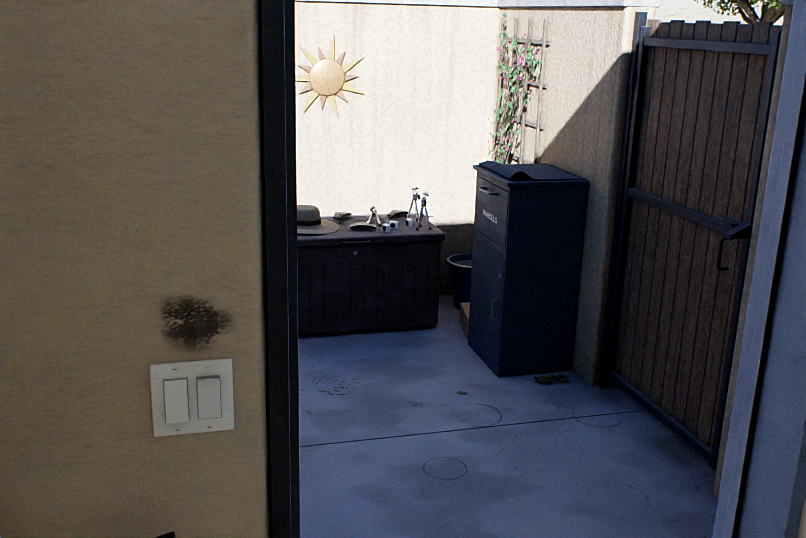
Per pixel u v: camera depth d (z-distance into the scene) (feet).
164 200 3.739
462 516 10.082
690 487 10.844
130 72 3.553
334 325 15.470
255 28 3.650
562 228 13.516
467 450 11.618
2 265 3.639
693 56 11.021
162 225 3.768
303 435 11.909
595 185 13.236
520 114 15.904
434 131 16.983
